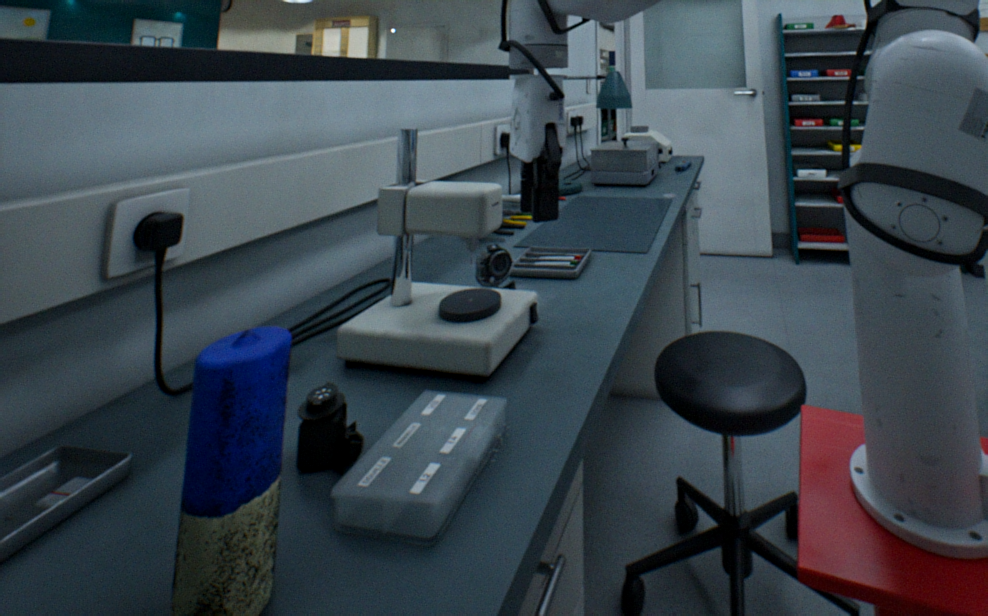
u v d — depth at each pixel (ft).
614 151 5.835
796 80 11.780
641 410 5.891
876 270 1.591
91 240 1.851
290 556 1.311
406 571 1.264
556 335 2.425
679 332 6.134
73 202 1.807
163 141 2.248
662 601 3.730
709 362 3.860
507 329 2.200
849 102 1.635
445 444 1.554
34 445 1.742
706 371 3.747
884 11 1.685
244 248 2.583
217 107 2.488
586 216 4.510
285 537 1.366
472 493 1.500
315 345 2.377
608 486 4.797
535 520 1.404
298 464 1.584
